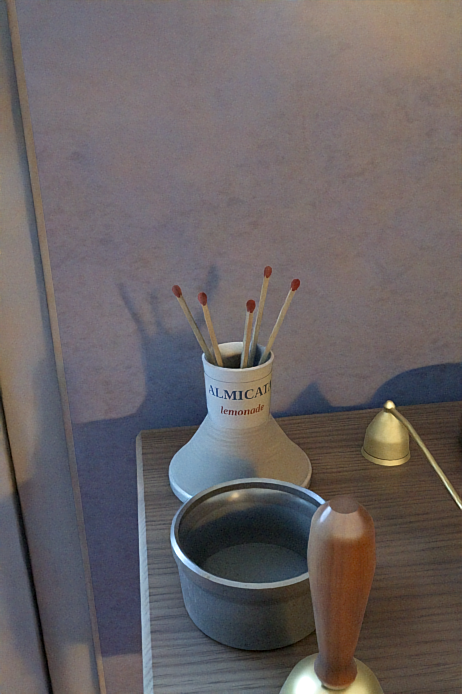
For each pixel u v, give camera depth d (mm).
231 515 397
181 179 495
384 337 572
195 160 491
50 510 622
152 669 329
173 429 548
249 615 323
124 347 539
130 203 496
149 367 549
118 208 496
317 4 464
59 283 510
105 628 646
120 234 503
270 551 398
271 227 519
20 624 659
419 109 502
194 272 524
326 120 495
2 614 651
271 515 398
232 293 535
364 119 499
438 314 571
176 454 491
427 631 347
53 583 654
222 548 400
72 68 455
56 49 449
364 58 482
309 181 510
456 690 314
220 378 431
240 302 539
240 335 550
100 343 534
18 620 657
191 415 572
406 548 407
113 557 616
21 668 681
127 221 500
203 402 569
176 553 337
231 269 527
